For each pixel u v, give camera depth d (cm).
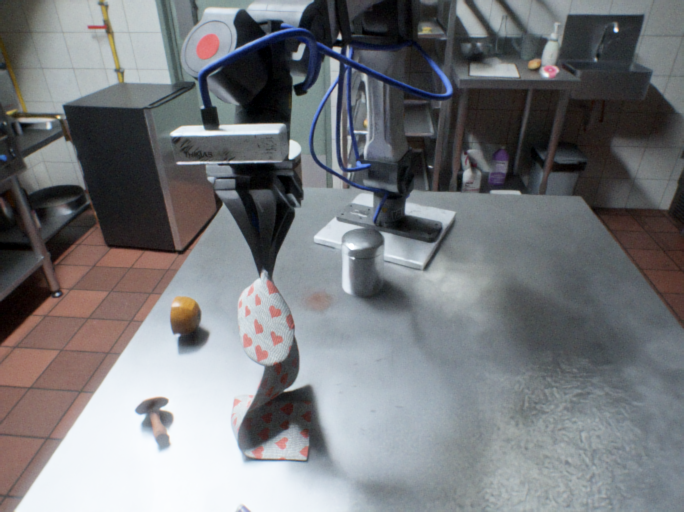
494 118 275.4
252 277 79.5
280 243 50.2
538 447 51.7
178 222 244.8
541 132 277.1
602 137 275.4
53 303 218.6
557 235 90.7
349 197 105.6
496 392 58.3
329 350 64.7
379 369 61.6
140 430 53.9
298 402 56.6
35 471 146.9
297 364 58.4
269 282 47.7
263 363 48.2
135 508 46.2
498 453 51.1
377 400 57.3
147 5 260.0
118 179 234.6
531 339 66.2
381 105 74.0
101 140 224.7
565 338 66.4
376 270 72.8
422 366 62.0
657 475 48.8
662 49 248.6
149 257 251.7
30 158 307.1
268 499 46.9
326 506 46.3
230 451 51.5
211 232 92.6
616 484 48.0
